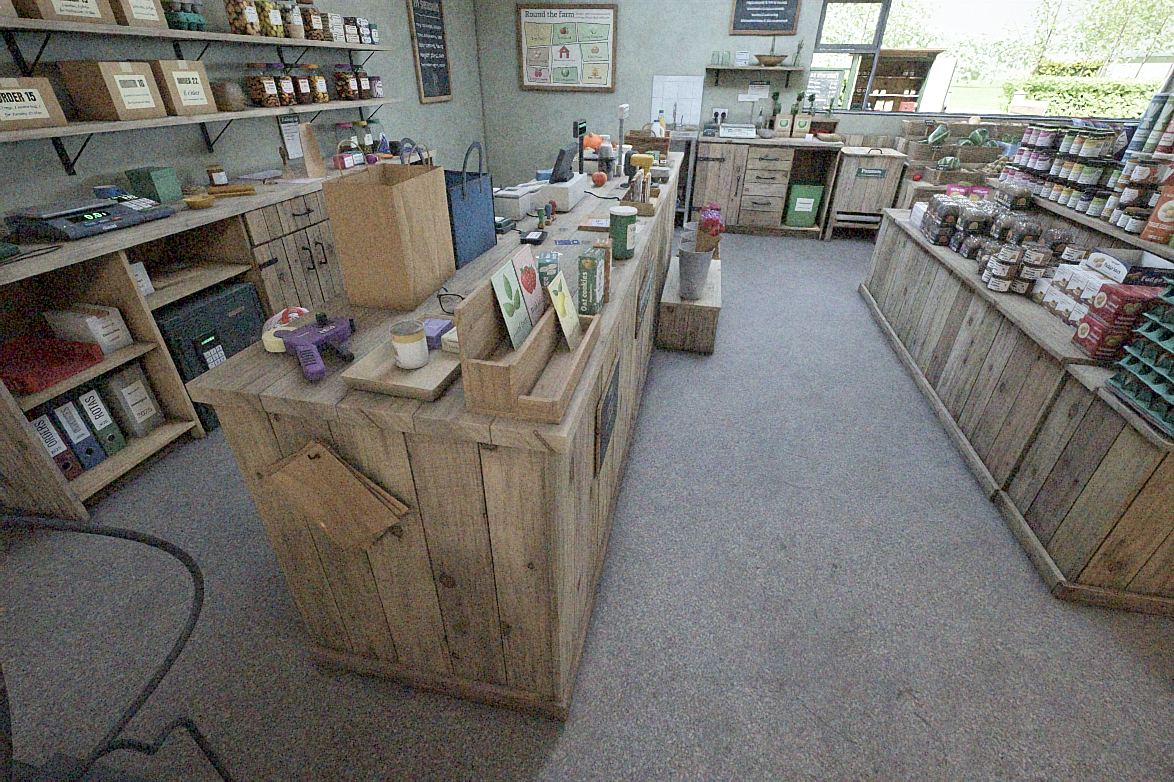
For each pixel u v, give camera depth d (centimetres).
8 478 185.9
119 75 204.3
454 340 110.1
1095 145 237.3
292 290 272.6
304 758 126.8
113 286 198.8
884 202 496.6
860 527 194.5
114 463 202.9
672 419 252.4
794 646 153.7
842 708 138.9
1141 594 163.7
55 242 181.2
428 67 462.4
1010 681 145.9
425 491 103.9
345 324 116.3
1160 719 138.0
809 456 229.9
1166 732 135.2
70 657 147.1
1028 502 190.0
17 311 199.3
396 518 105.9
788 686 143.7
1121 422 154.4
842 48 510.0
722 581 172.8
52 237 182.8
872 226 509.9
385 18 399.0
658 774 125.2
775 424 250.4
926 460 229.0
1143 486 147.2
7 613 158.4
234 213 232.2
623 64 536.5
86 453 206.0
